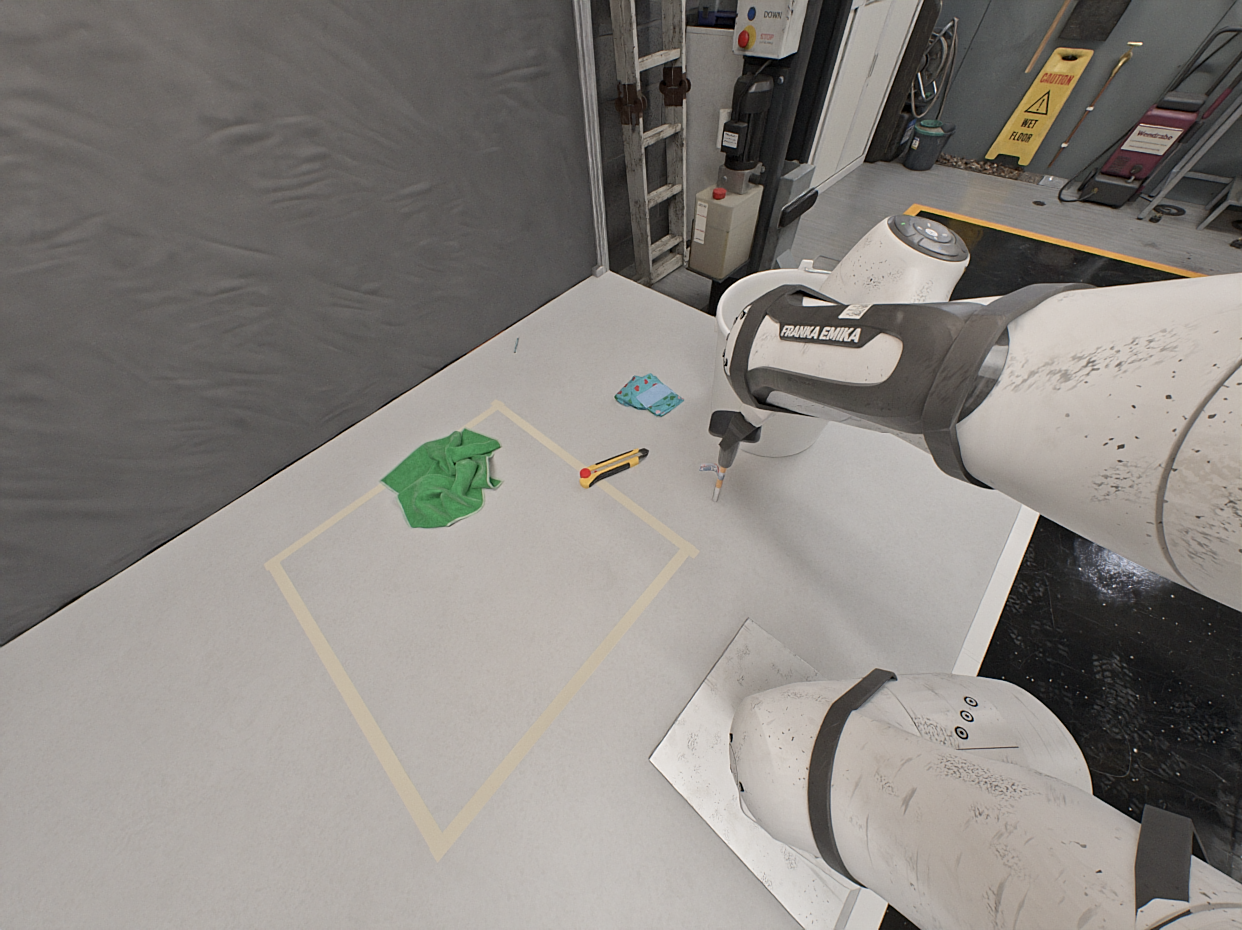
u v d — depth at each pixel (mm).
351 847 576
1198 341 124
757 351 323
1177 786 1103
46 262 589
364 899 545
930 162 3324
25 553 731
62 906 559
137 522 830
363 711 673
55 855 591
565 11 912
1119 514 140
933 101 3198
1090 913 157
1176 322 131
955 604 716
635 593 760
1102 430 139
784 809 283
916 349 186
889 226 332
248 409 868
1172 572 136
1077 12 2661
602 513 862
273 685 705
